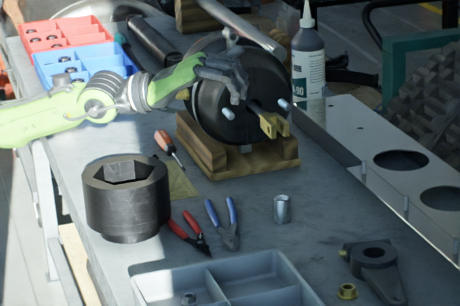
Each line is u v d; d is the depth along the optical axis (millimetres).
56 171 2240
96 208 1753
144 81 1493
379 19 6652
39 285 3479
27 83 2718
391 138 2072
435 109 2445
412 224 1696
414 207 1758
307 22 2313
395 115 2569
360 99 4557
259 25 5867
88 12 3421
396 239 1751
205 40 2154
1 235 3865
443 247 1611
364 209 1873
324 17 6756
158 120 2383
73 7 3415
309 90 2355
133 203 1734
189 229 1832
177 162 2134
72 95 1533
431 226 1684
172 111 2435
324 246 1742
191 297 1569
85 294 3016
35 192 3840
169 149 2160
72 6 3417
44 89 2621
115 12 3450
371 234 1775
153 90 1484
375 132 2108
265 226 1828
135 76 1500
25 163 4123
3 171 4479
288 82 2072
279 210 1824
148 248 1769
